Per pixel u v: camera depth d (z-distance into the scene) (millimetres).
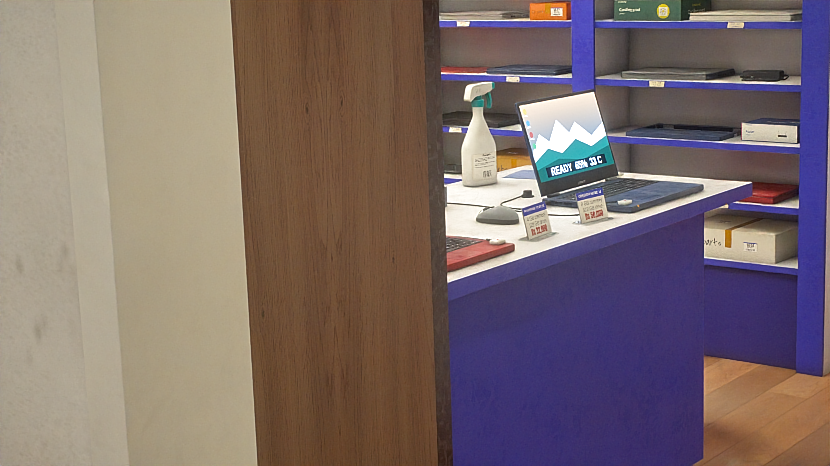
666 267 3620
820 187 4649
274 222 2038
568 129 3668
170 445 1104
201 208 1106
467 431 3007
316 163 2126
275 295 2052
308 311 2132
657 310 3605
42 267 1106
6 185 1116
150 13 1048
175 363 1100
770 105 5037
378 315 2317
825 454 4055
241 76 1946
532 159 3525
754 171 5118
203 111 1098
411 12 2351
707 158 5223
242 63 1947
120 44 1029
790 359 4851
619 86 5313
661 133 5021
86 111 1032
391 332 2359
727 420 4366
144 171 1058
